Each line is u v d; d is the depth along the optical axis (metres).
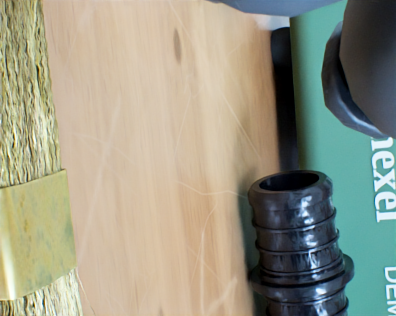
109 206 0.148
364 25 0.087
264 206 0.207
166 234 0.170
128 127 0.158
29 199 0.118
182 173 0.181
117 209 0.151
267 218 0.208
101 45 0.150
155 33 0.173
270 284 0.211
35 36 0.124
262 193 0.207
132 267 0.155
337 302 0.213
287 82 0.273
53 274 0.122
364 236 0.240
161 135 0.172
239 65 0.225
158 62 0.173
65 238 0.126
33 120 0.121
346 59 0.090
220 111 0.208
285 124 0.266
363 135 0.242
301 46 0.248
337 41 0.094
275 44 0.256
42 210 0.121
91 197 0.142
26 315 0.116
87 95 0.143
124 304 0.150
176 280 0.173
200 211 0.190
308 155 0.246
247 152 0.226
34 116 0.122
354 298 0.240
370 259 0.240
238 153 0.219
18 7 0.120
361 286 0.240
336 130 0.244
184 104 0.185
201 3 0.201
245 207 0.221
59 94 0.134
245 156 0.224
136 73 0.163
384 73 0.085
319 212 0.207
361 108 0.091
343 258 0.218
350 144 0.243
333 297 0.211
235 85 0.221
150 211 0.164
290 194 0.204
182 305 0.175
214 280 0.195
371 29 0.086
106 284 0.144
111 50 0.153
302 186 0.218
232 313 0.205
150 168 0.166
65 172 0.128
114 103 0.153
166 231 0.171
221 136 0.207
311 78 0.247
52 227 0.123
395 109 0.086
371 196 0.240
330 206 0.210
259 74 0.243
